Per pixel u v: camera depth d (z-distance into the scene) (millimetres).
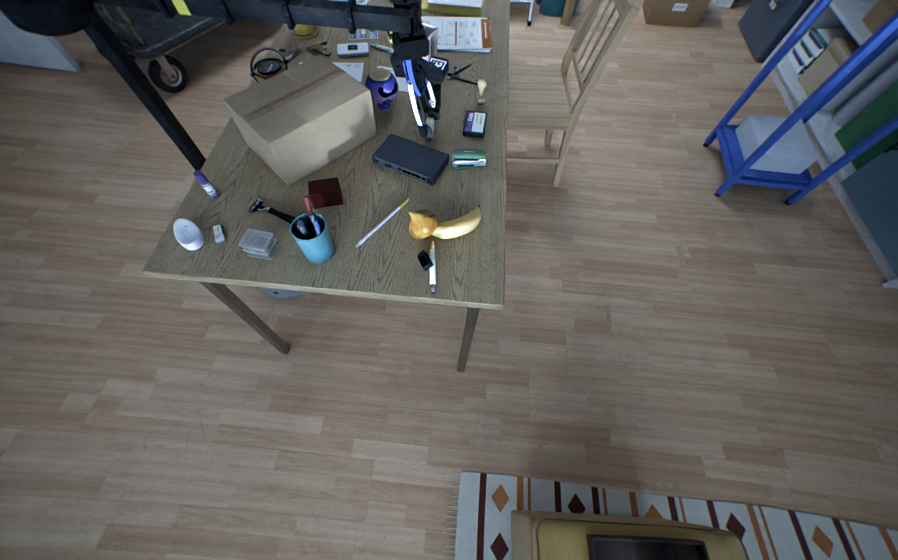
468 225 908
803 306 1699
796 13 2362
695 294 1716
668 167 2111
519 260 1784
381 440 1385
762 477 1359
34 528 1246
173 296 1652
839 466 1386
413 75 906
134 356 1518
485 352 1560
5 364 1497
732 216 1946
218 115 2238
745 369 1550
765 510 1307
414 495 1302
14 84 2303
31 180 1951
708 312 1673
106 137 2120
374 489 1308
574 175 2063
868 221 1824
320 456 1354
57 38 2542
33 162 2011
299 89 977
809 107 1548
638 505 1300
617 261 1794
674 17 2784
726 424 1442
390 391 1473
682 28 2817
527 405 1459
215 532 1240
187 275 867
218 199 978
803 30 1659
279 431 1392
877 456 1408
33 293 1645
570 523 913
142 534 1237
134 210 1877
